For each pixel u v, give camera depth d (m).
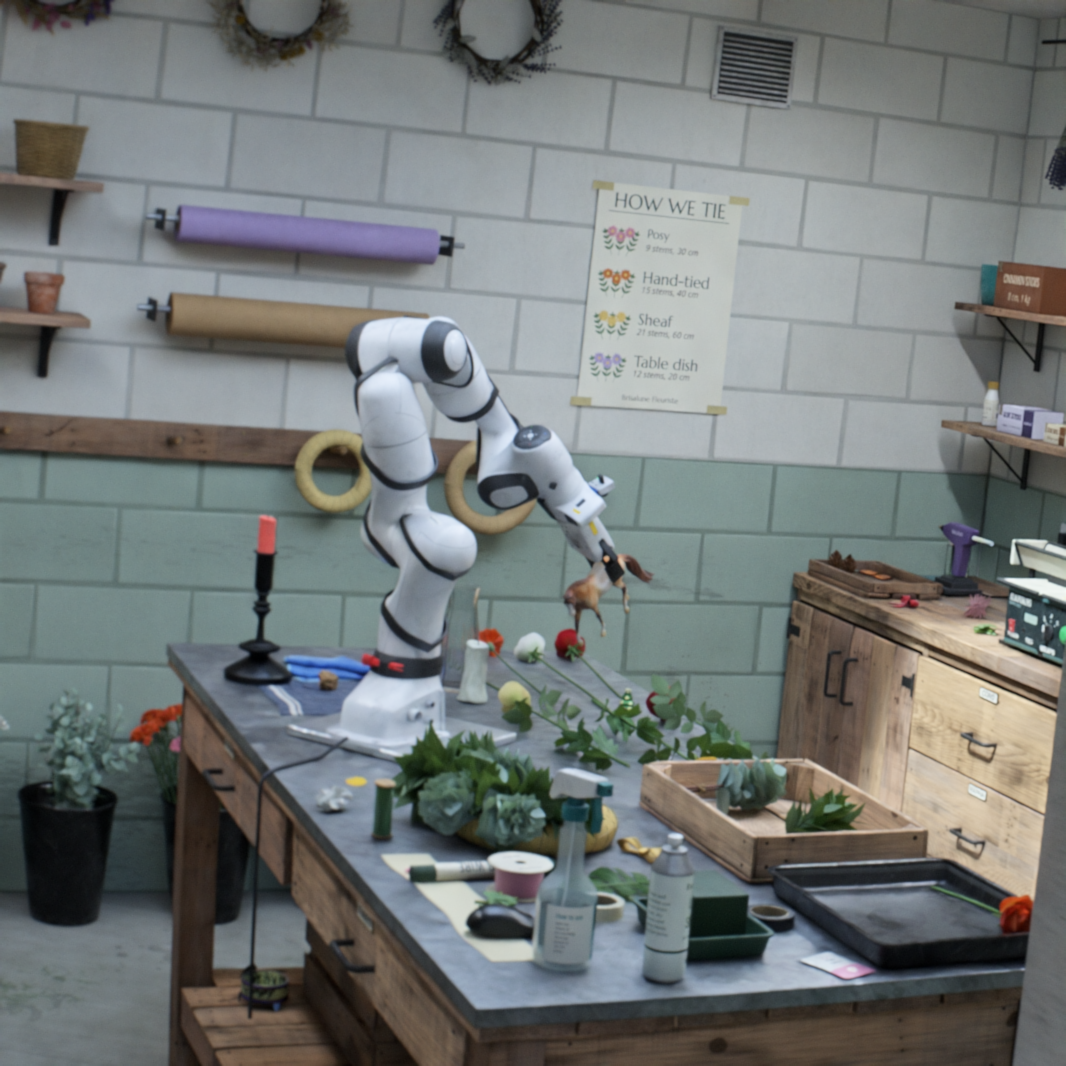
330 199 5.356
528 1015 2.506
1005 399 6.392
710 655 6.029
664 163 5.816
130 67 5.059
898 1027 2.827
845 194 6.106
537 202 5.641
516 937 2.737
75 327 4.862
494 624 5.693
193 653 4.119
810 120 6.027
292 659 4.133
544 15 5.563
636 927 2.854
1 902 4.997
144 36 5.068
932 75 6.211
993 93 6.319
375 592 5.514
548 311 5.688
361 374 3.622
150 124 5.098
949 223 6.287
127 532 5.165
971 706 5.267
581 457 5.776
